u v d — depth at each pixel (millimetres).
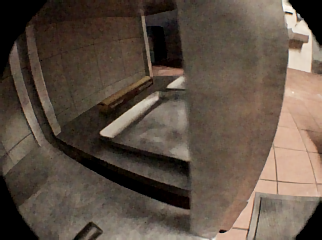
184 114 509
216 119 79
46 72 460
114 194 264
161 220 212
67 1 275
